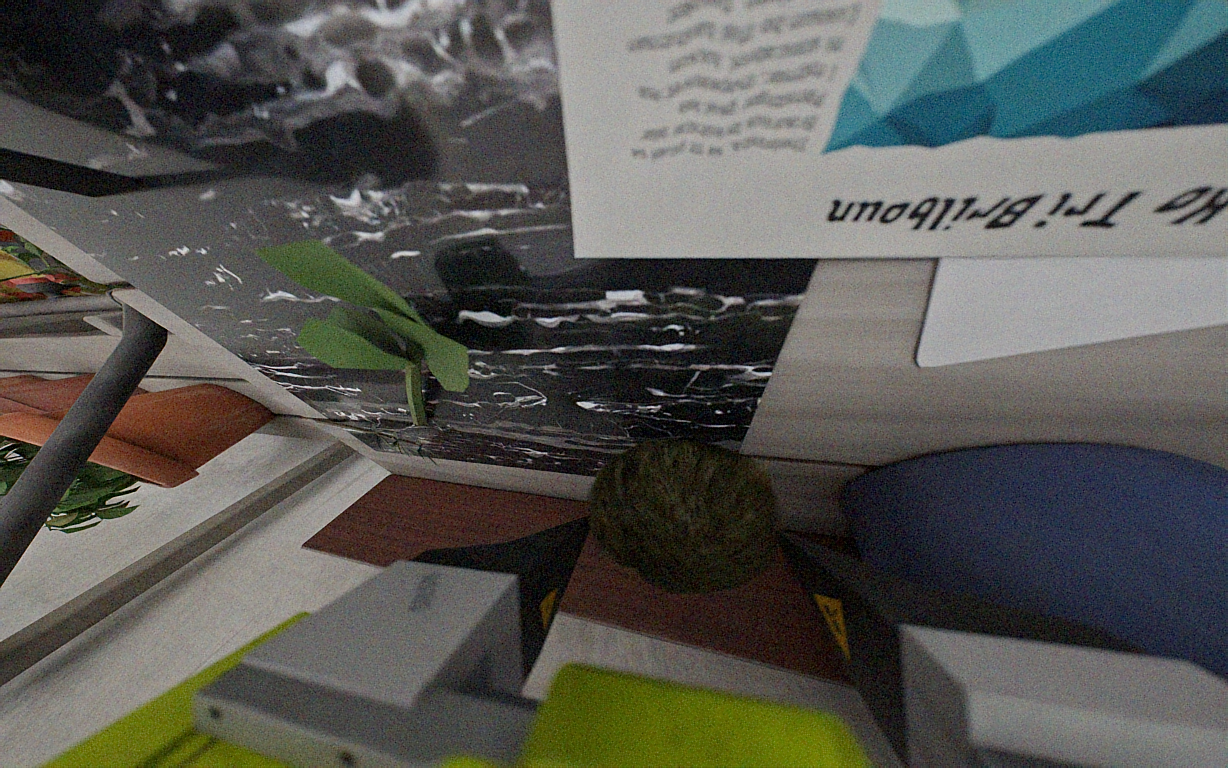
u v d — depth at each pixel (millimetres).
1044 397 84
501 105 58
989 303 67
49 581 231
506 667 60
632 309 87
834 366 90
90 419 168
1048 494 81
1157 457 82
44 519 159
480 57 53
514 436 168
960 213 56
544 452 177
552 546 85
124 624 196
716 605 159
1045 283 62
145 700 159
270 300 118
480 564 73
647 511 92
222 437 274
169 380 304
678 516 87
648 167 60
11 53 68
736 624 150
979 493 90
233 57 60
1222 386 72
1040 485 83
